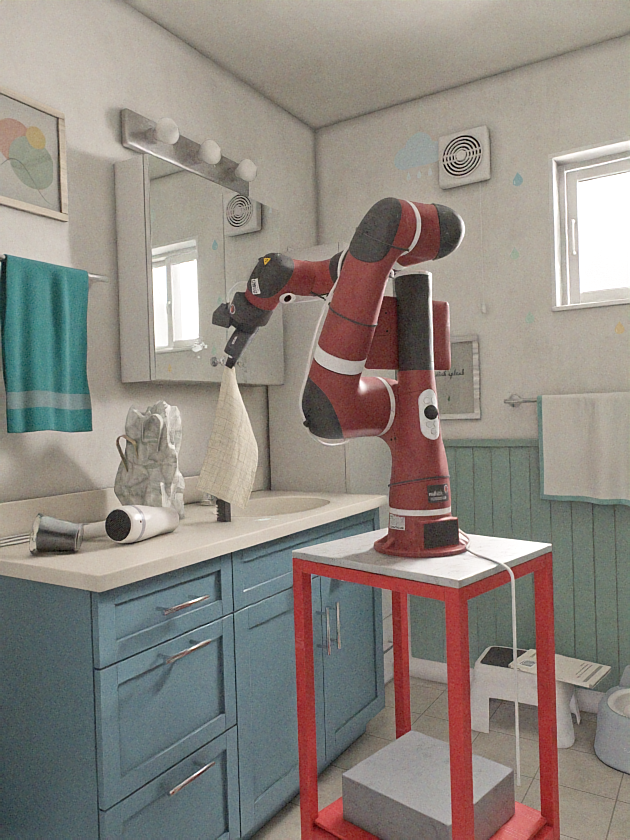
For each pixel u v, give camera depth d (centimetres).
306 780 143.4
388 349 141.3
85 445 183.9
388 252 119.6
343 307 125.2
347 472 238.1
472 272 256.8
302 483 248.4
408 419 140.1
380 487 258.4
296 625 144.3
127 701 128.9
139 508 149.8
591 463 226.5
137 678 131.2
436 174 263.8
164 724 137.2
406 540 137.8
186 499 214.9
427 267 266.8
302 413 137.9
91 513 182.4
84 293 173.3
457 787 116.4
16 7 168.6
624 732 198.2
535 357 244.7
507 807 141.7
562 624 241.3
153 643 134.0
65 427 167.6
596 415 224.4
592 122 232.4
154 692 135.0
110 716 124.2
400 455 140.9
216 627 150.7
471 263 256.9
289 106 270.7
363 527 215.1
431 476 137.8
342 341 127.3
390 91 260.7
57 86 178.7
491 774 142.2
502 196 249.9
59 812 129.6
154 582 134.6
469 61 240.1
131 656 129.6
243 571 160.9
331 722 193.4
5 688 138.4
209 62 233.1
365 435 143.4
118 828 125.3
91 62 188.6
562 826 173.4
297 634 144.2
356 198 283.4
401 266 139.7
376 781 140.9
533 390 245.4
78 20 185.1
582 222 245.9
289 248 272.9
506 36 224.8
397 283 141.7
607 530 232.4
